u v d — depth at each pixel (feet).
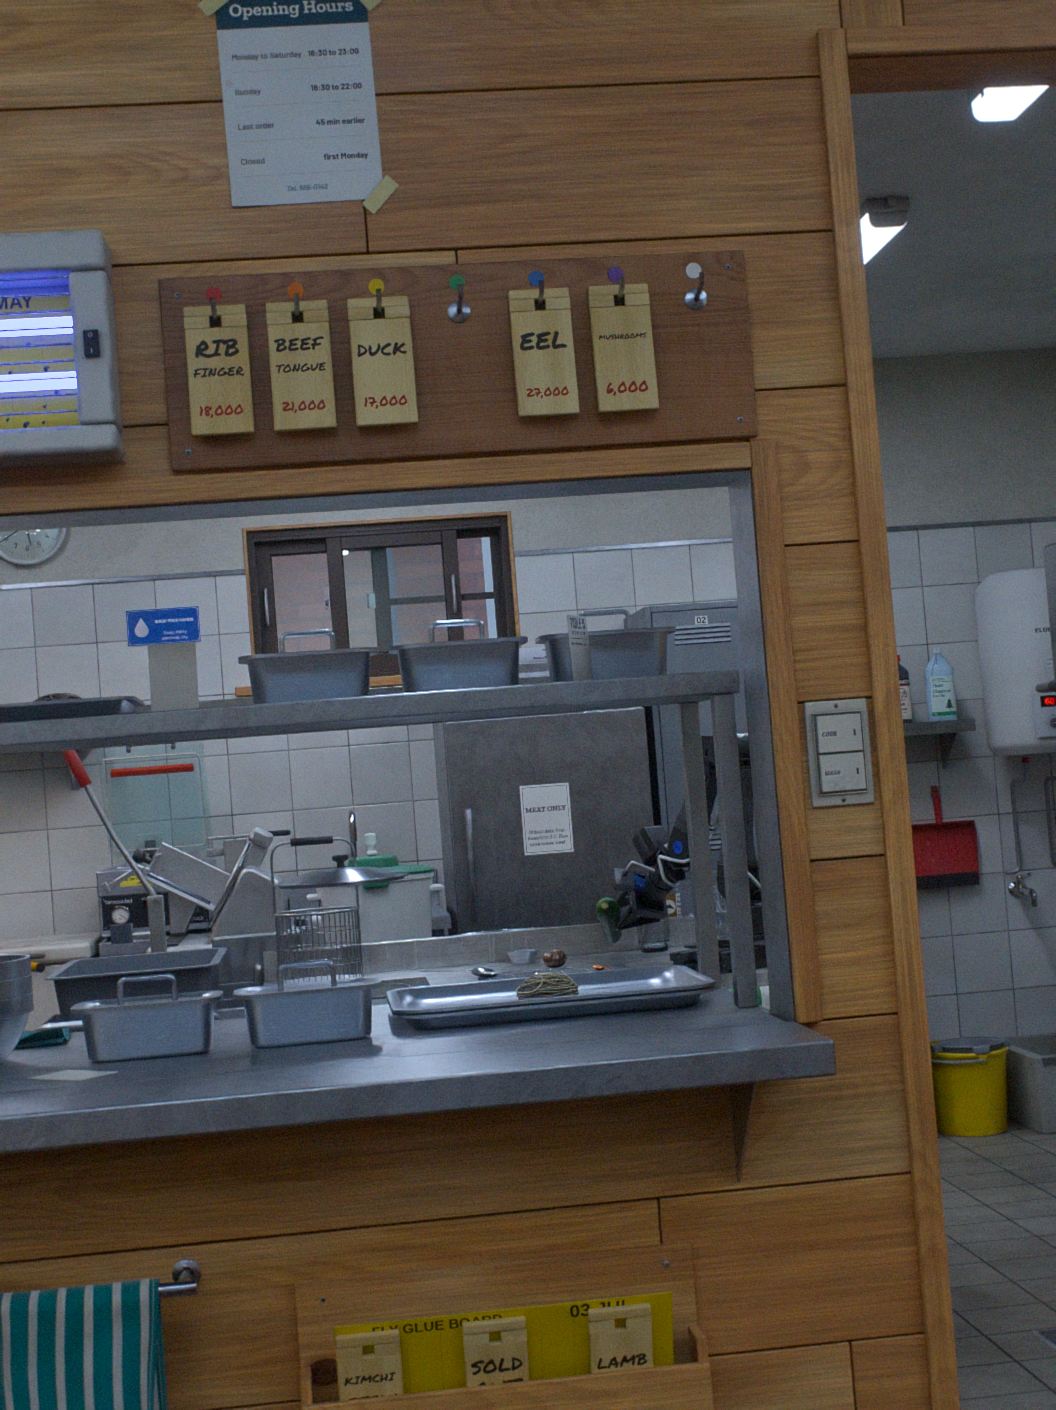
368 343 7.495
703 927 8.912
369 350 7.491
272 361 7.452
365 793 22.553
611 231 7.714
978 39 7.855
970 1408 12.778
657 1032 7.604
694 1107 7.594
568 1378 7.259
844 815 7.704
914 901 7.675
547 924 20.550
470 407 7.581
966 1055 21.514
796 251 7.785
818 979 7.624
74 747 8.674
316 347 7.474
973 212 17.312
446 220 7.651
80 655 22.305
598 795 20.662
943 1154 20.781
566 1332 7.302
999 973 23.194
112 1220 7.360
